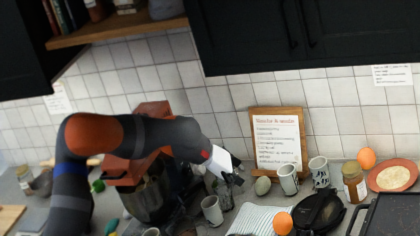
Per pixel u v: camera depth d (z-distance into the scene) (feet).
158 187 8.215
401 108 7.971
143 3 8.011
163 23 7.415
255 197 8.635
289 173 8.458
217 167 7.994
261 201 8.535
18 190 10.721
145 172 8.245
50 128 10.503
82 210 6.676
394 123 8.132
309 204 8.006
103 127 6.680
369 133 8.353
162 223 8.500
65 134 6.632
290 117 8.410
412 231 7.097
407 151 8.300
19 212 10.042
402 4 6.088
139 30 7.594
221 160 8.037
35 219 9.607
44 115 10.375
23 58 8.305
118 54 9.067
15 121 10.740
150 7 7.928
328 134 8.594
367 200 7.975
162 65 8.906
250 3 6.669
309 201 8.048
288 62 6.910
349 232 7.342
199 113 9.171
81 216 6.671
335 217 7.691
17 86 8.630
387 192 7.653
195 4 6.878
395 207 7.459
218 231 8.322
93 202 9.066
